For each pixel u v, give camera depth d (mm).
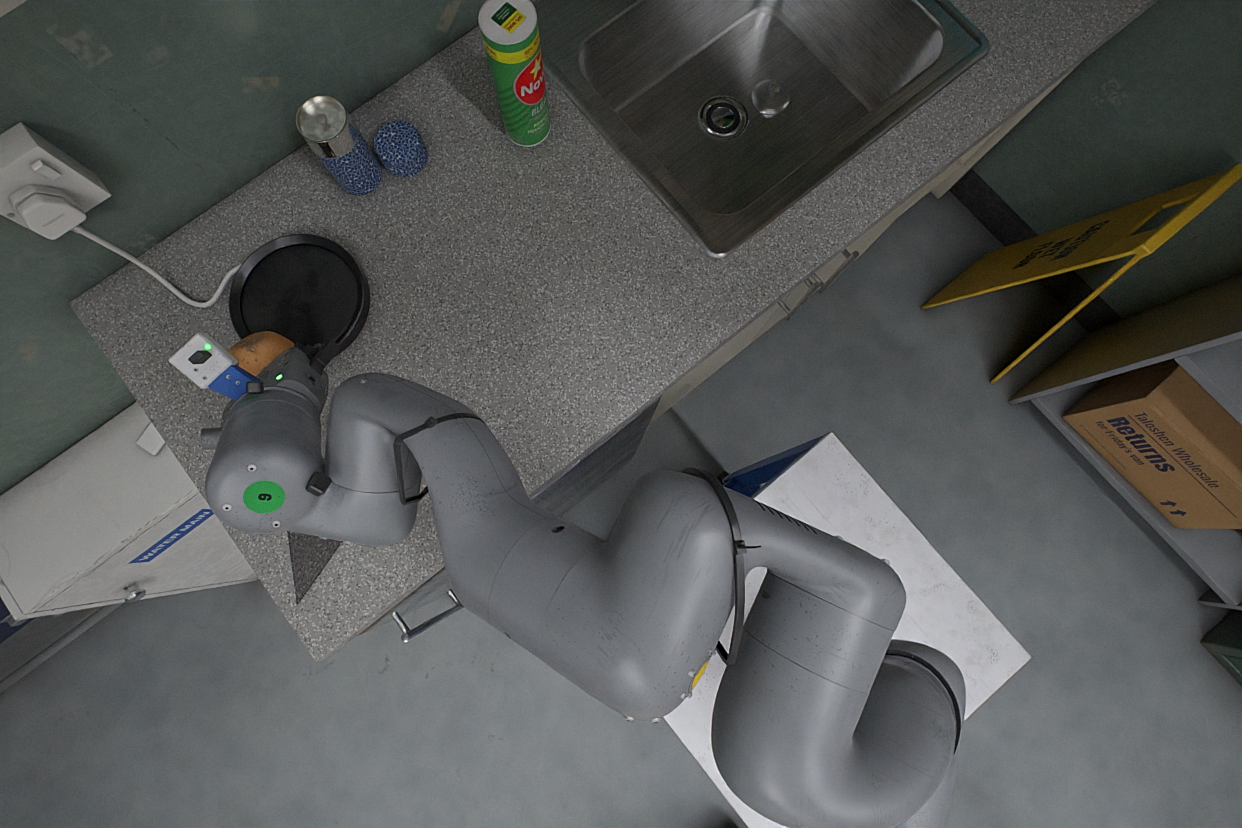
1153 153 1307
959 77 832
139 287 783
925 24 857
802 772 329
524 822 1507
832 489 880
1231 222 1274
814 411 1680
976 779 1521
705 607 309
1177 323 1316
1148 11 1163
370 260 789
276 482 403
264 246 769
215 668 1570
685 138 1005
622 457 1281
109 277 785
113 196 706
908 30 882
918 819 436
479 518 370
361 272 766
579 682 327
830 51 1008
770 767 332
